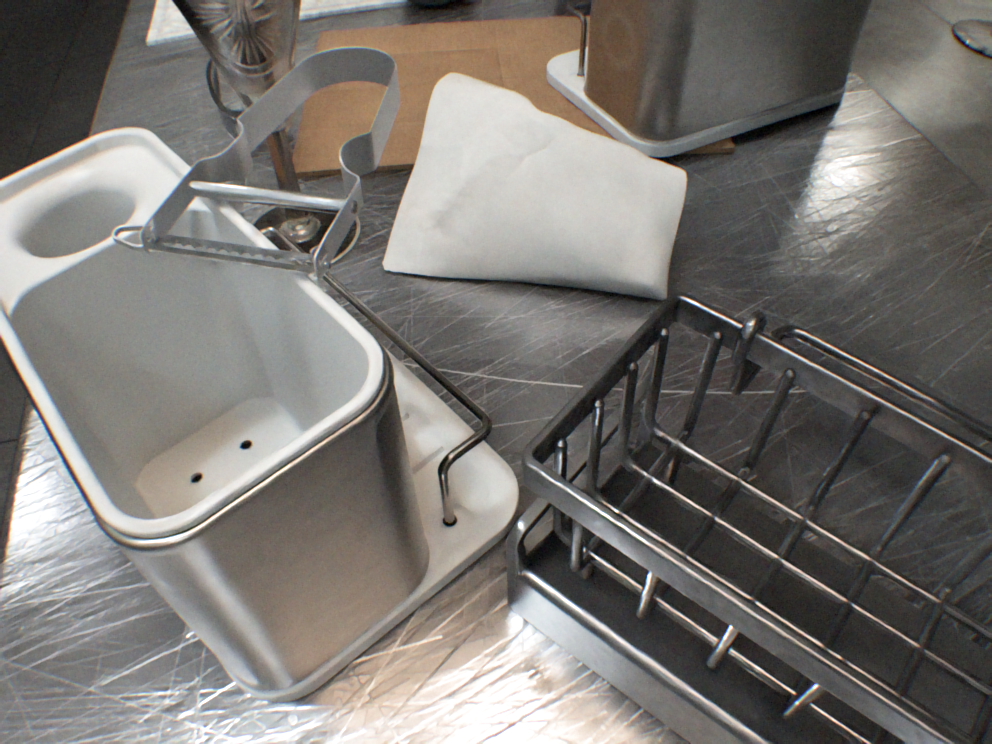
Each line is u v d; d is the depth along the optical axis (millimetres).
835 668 173
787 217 452
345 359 235
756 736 228
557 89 539
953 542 309
